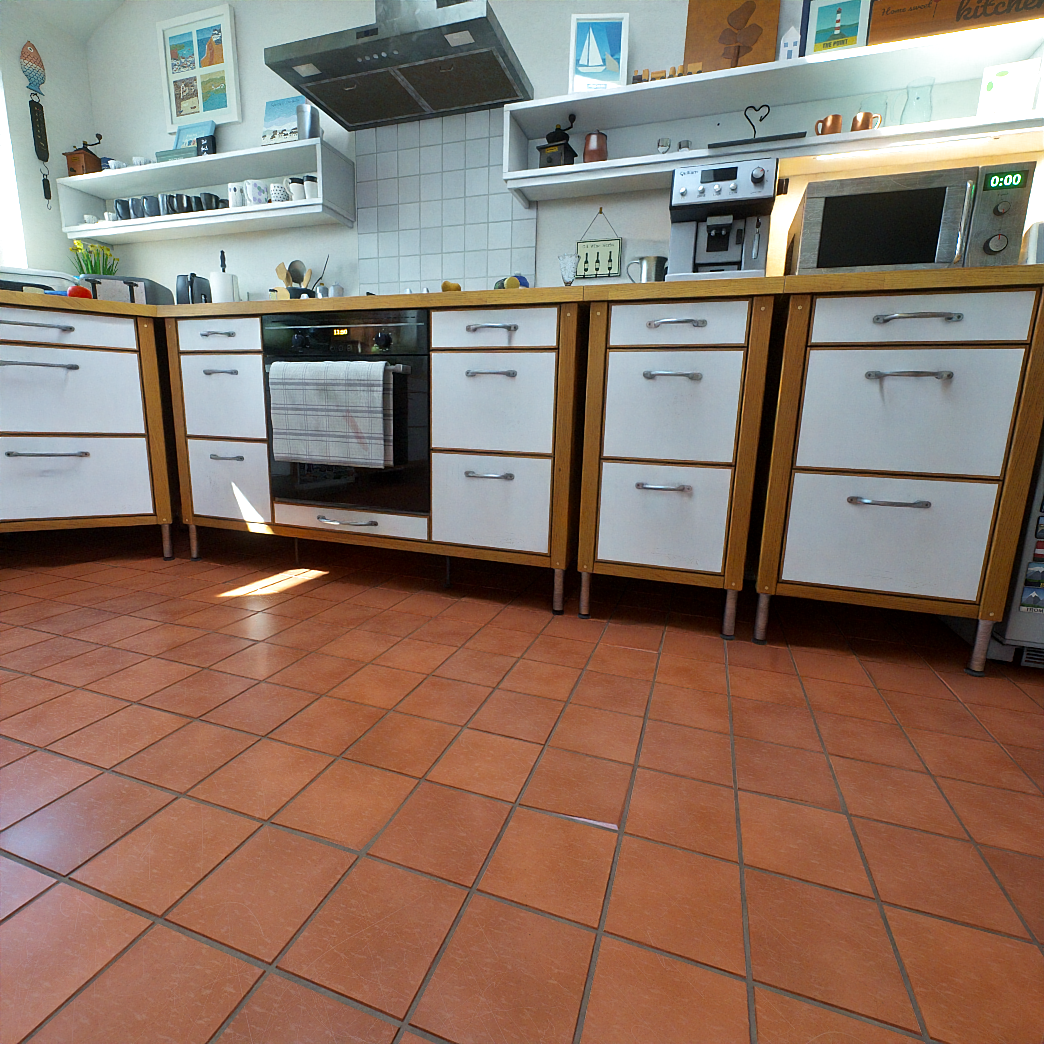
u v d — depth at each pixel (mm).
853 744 972
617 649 1345
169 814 755
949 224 1283
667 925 612
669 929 607
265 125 2268
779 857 713
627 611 1615
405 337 1567
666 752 932
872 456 1245
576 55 1735
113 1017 502
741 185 1416
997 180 1241
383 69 1779
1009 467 1165
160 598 1602
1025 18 1351
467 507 1598
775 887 666
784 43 1521
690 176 1457
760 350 1279
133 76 2477
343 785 824
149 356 1855
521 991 536
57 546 2147
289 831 734
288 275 2320
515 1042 492
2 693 1054
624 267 1941
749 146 1580
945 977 563
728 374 1313
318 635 1373
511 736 964
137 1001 517
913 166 1632
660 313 1339
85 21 2450
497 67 1752
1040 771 911
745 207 1443
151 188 2480
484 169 2033
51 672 1142
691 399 1349
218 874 660
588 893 650
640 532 1446
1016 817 801
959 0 1384
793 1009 528
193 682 1119
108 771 843
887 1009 530
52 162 2452
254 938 582
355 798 797
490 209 2051
